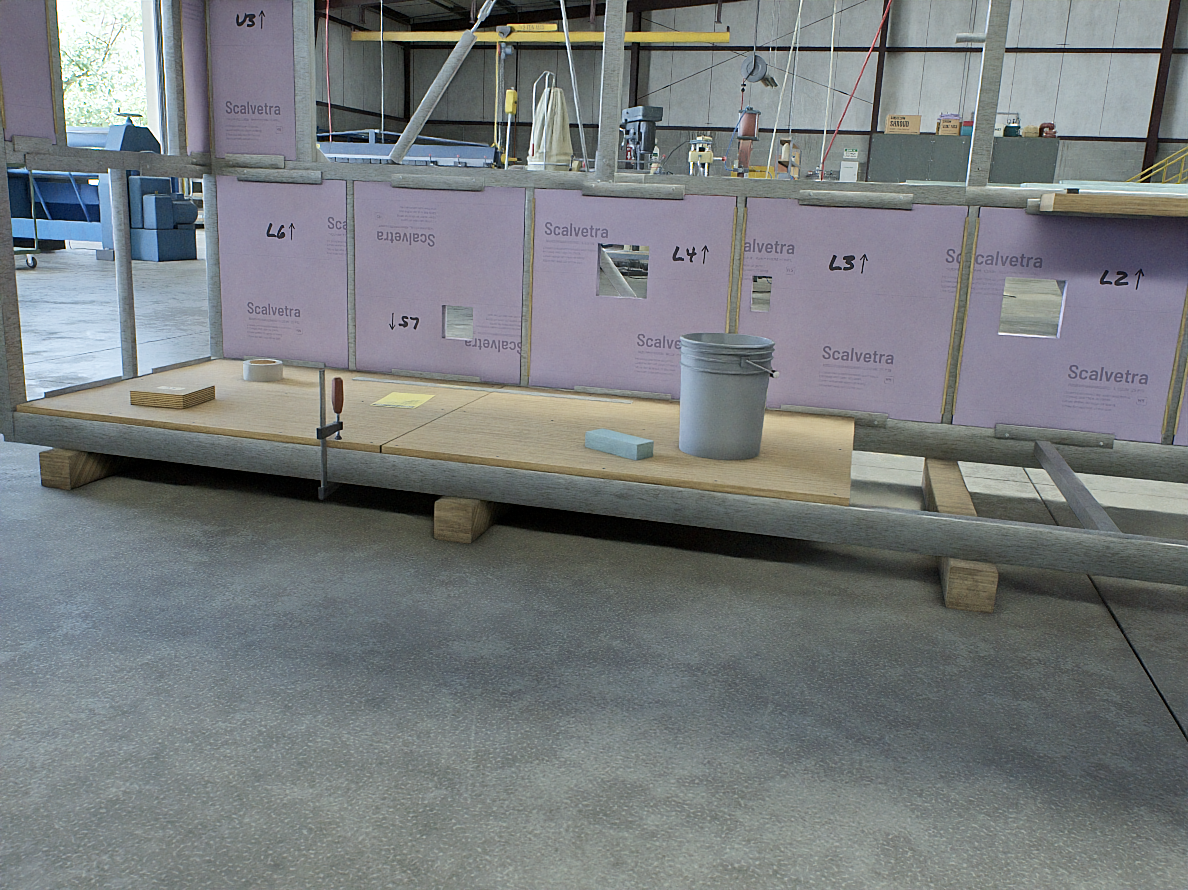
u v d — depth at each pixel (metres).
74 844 1.188
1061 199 2.455
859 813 1.317
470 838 1.231
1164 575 1.945
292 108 3.153
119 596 1.899
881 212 2.766
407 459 2.321
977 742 1.507
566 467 2.224
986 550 2.023
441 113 24.763
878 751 1.470
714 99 23.023
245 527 2.312
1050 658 1.807
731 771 1.401
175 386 2.711
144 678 1.591
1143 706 1.643
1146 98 20.773
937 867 1.215
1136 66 20.708
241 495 2.549
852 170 22.263
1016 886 1.186
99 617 1.805
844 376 2.886
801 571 2.187
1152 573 1.950
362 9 18.320
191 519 2.351
